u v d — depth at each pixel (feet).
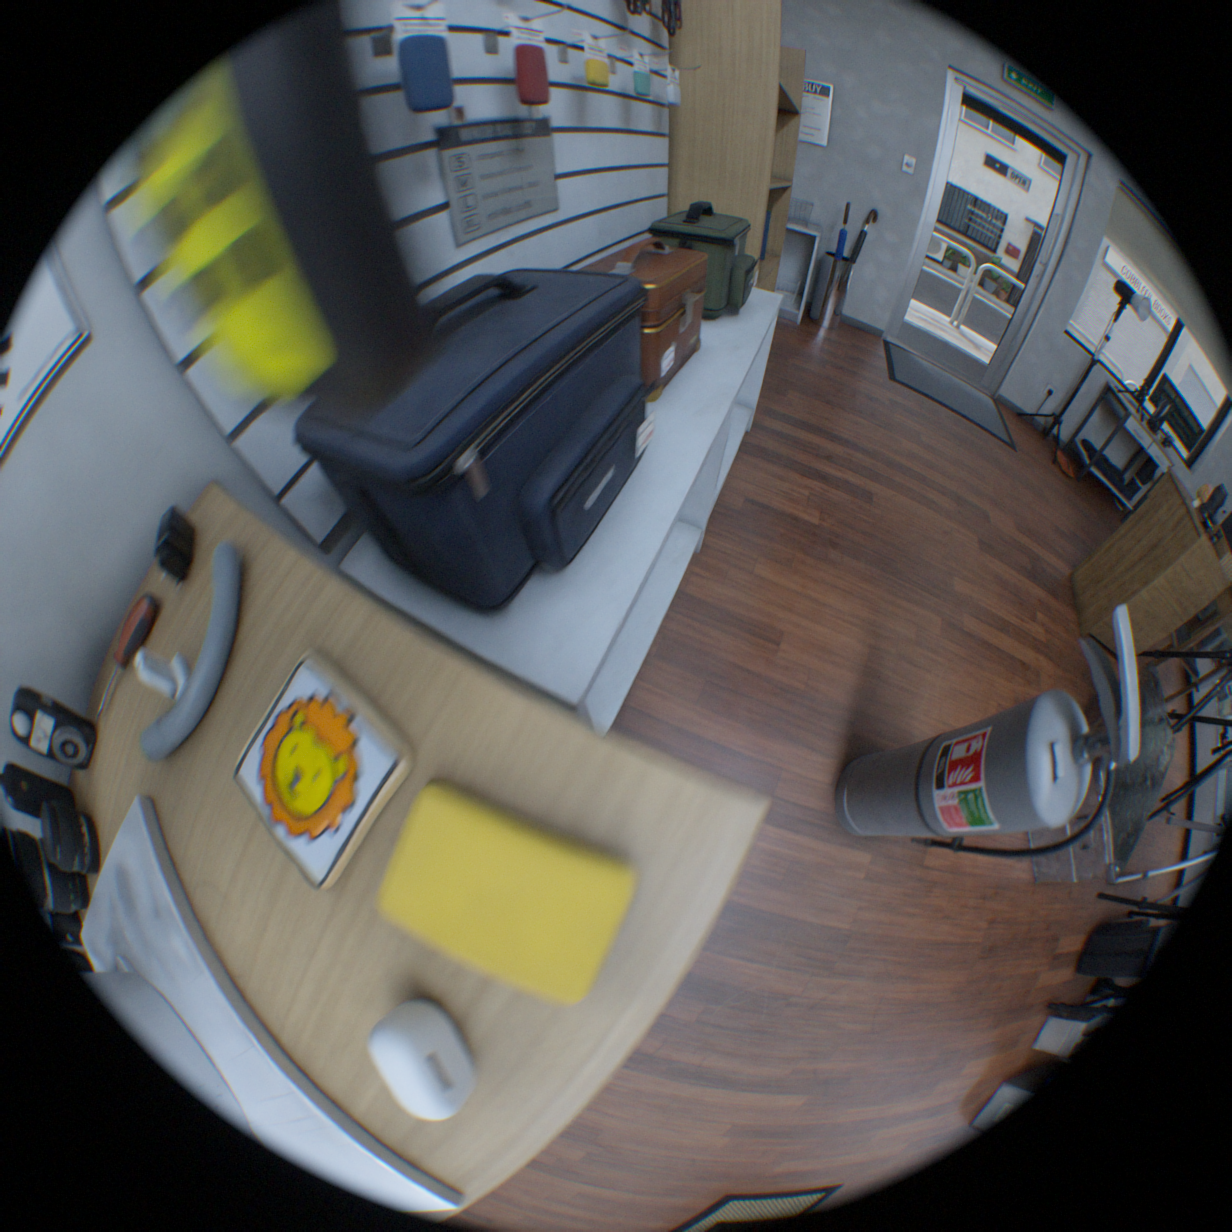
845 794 2.500
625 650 2.967
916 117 2.021
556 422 1.162
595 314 1.097
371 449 0.814
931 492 4.195
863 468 4.366
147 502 0.668
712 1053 1.584
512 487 1.120
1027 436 5.149
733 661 3.264
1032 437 5.161
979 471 4.460
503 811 0.474
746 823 0.457
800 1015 1.688
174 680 0.507
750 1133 0.927
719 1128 1.029
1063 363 3.838
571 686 1.355
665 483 1.787
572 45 0.788
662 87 1.526
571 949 0.329
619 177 1.950
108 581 0.566
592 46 0.727
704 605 3.525
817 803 2.636
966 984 1.391
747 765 2.840
